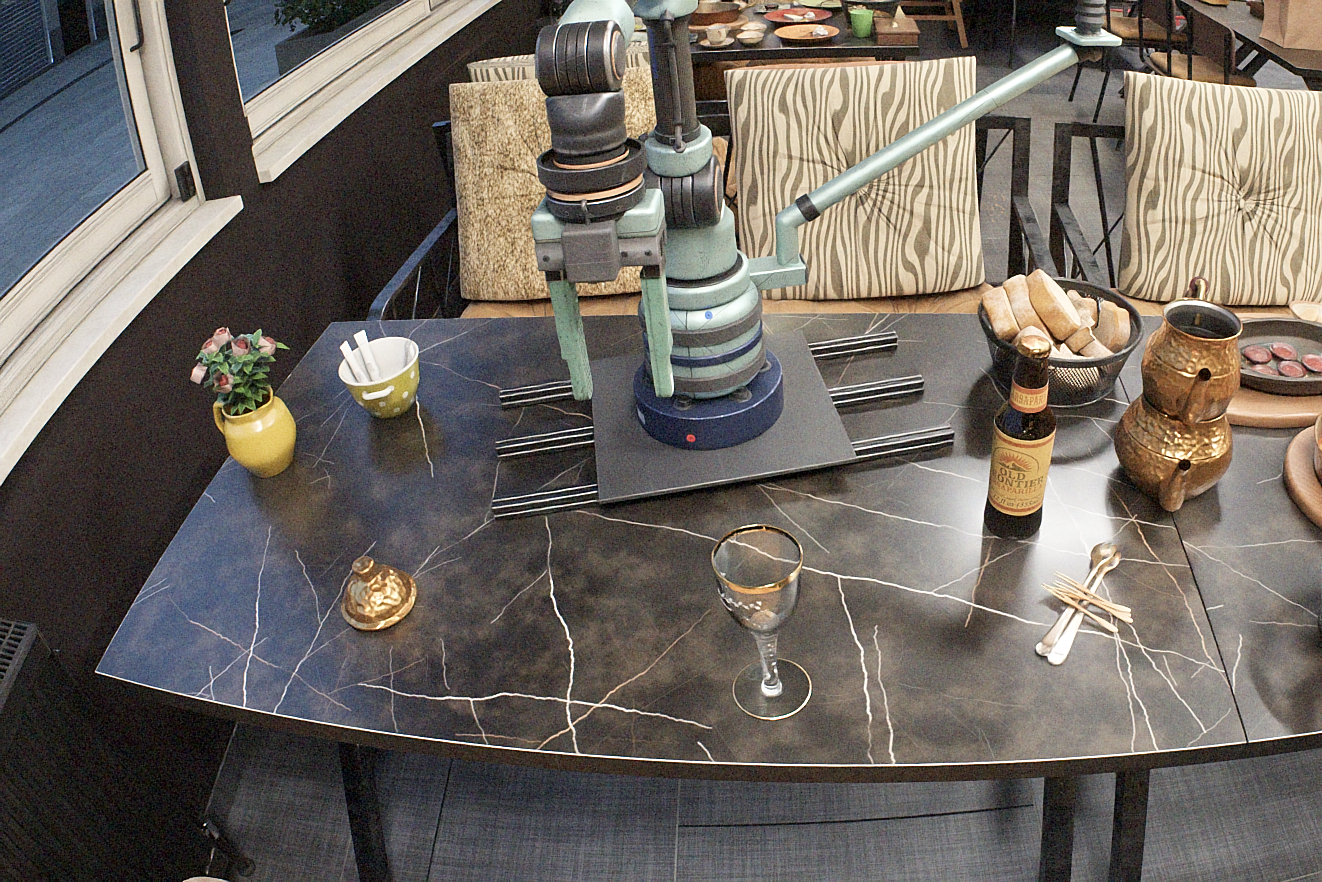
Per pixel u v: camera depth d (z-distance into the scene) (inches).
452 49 109.18
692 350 39.24
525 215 71.71
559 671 32.11
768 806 58.04
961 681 32.18
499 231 71.66
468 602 34.67
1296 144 69.80
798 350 48.07
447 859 52.52
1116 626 34.17
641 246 22.60
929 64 70.92
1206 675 31.99
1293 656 32.44
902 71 70.59
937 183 71.87
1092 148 76.12
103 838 32.61
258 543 36.58
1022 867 54.04
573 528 38.46
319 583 34.89
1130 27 165.57
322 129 73.34
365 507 39.03
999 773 29.70
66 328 42.79
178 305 53.69
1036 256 69.16
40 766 29.06
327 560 36.06
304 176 72.73
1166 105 69.44
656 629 34.02
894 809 57.97
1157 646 33.27
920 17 213.94
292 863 49.95
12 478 34.88
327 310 78.27
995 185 144.59
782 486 40.95
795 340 48.87
